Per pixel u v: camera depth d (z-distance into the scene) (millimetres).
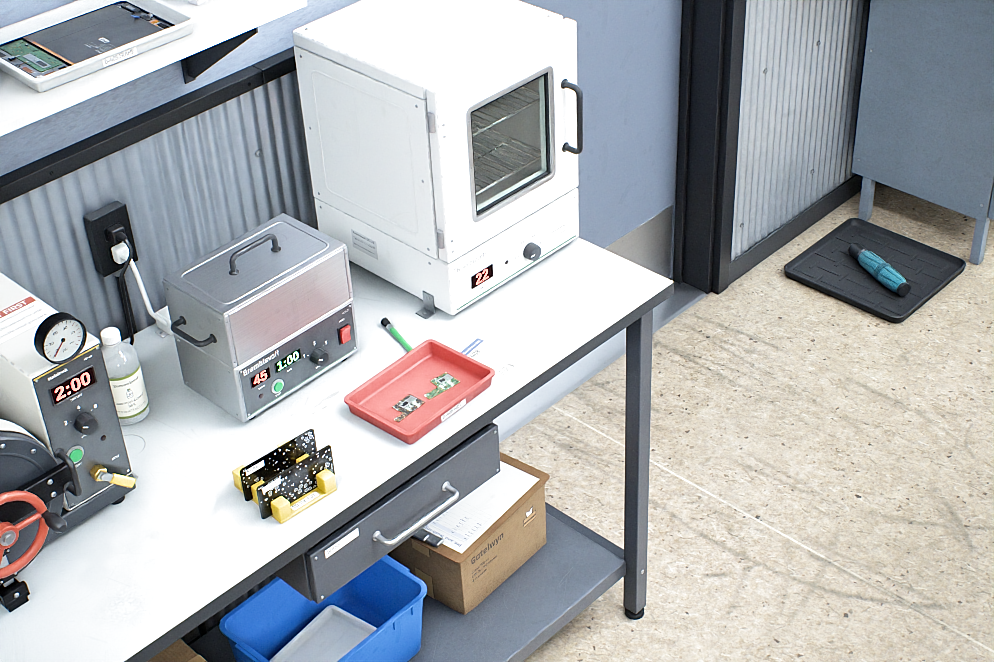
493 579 3156
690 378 4008
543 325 2700
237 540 2282
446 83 2464
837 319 4196
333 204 2818
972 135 4190
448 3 2717
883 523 3532
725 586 3389
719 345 4121
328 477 2339
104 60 2249
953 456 3713
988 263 4390
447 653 3039
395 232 2713
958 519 3533
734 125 4016
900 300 4245
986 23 4000
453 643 3060
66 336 2136
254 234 2544
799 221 4520
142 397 2506
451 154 2531
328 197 2819
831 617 3301
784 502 3604
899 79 4276
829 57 4280
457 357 2594
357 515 2436
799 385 3965
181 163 2696
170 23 2362
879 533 3506
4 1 2337
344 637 3046
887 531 3510
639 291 2775
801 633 3267
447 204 2575
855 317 4200
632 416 2981
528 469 3208
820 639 3251
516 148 2824
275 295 2427
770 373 4011
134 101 2592
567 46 2647
